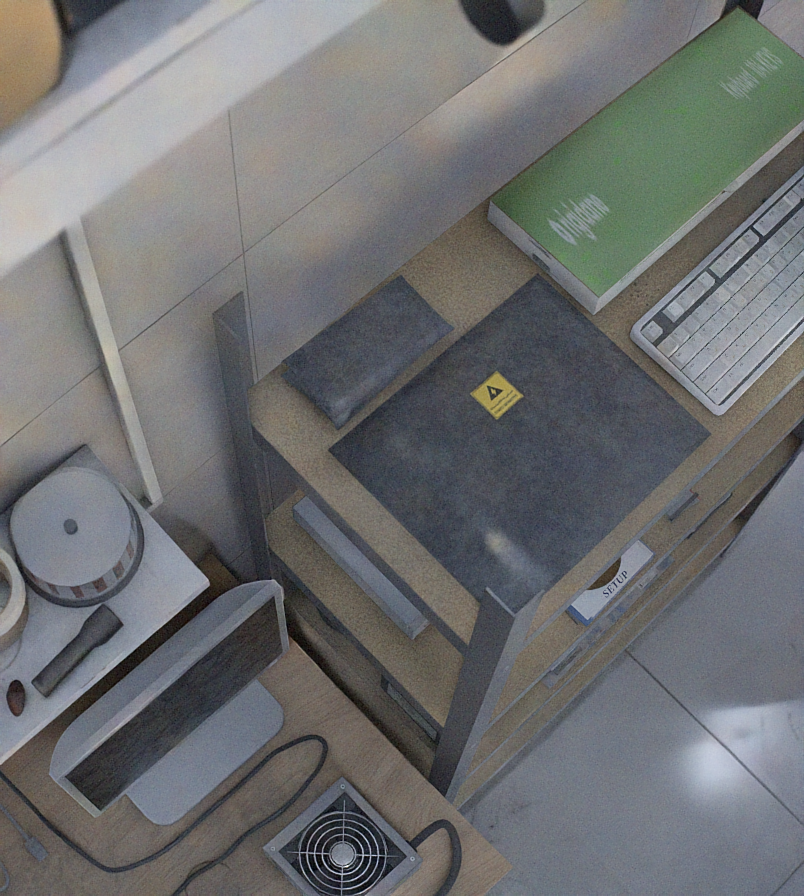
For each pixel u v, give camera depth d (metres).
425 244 1.791
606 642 2.269
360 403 1.549
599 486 1.484
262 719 1.900
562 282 1.620
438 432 1.501
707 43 1.736
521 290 1.622
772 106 1.701
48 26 0.520
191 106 0.630
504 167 1.798
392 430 1.506
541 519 1.467
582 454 1.498
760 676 2.790
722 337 1.587
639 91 1.697
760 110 1.697
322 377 1.538
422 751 2.184
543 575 1.444
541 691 2.232
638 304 1.624
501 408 1.514
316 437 1.539
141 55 0.572
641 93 1.696
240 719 1.898
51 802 1.849
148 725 1.646
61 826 1.836
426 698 1.824
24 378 1.290
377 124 1.453
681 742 2.731
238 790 1.871
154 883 1.813
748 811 2.678
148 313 1.383
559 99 1.766
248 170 1.326
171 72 0.598
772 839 2.656
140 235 1.265
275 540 1.901
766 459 2.411
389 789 1.882
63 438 1.435
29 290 1.190
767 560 2.892
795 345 1.613
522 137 1.769
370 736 1.910
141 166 0.636
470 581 1.476
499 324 1.571
